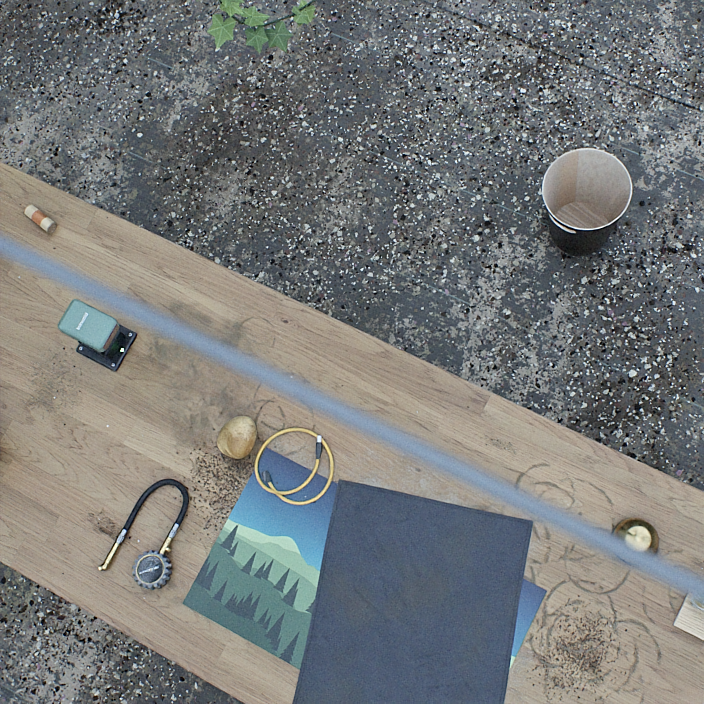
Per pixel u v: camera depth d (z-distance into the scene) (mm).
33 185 2361
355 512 2079
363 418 240
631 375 2982
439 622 2005
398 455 2100
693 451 2907
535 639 1978
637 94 3194
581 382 2996
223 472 2138
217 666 2043
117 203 3333
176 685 2934
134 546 2124
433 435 2100
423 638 2002
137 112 3406
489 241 3138
